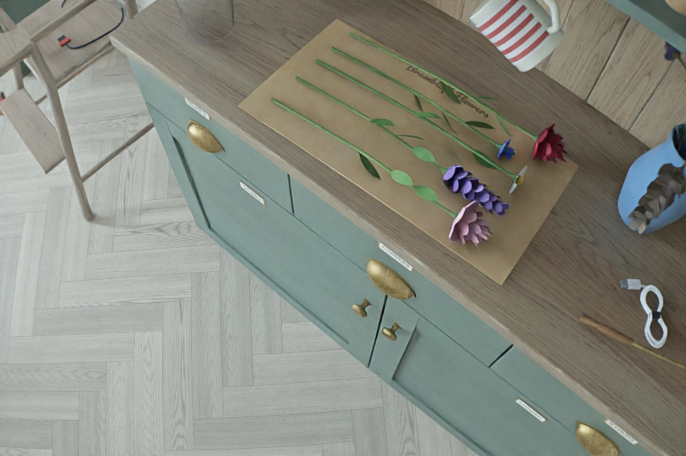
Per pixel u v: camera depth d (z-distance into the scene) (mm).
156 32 1013
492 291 811
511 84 966
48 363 1657
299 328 1719
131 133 2002
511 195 872
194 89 953
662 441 717
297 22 1019
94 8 1545
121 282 1771
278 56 983
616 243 843
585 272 823
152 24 1022
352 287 1188
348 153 898
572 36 869
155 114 1221
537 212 860
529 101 951
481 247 836
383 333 1131
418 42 1001
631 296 808
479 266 824
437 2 1026
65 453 1545
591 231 851
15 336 1688
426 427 1602
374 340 1338
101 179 1924
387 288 960
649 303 803
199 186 1433
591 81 911
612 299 806
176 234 1840
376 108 934
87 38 1492
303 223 1088
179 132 1196
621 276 821
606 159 906
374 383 1654
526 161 898
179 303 1746
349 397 1637
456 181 843
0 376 1632
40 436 1562
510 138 915
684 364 763
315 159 896
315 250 1176
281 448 1575
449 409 1371
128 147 1978
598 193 879
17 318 1713
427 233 845
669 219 771
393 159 895
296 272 1394
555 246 840
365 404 1629
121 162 1952
